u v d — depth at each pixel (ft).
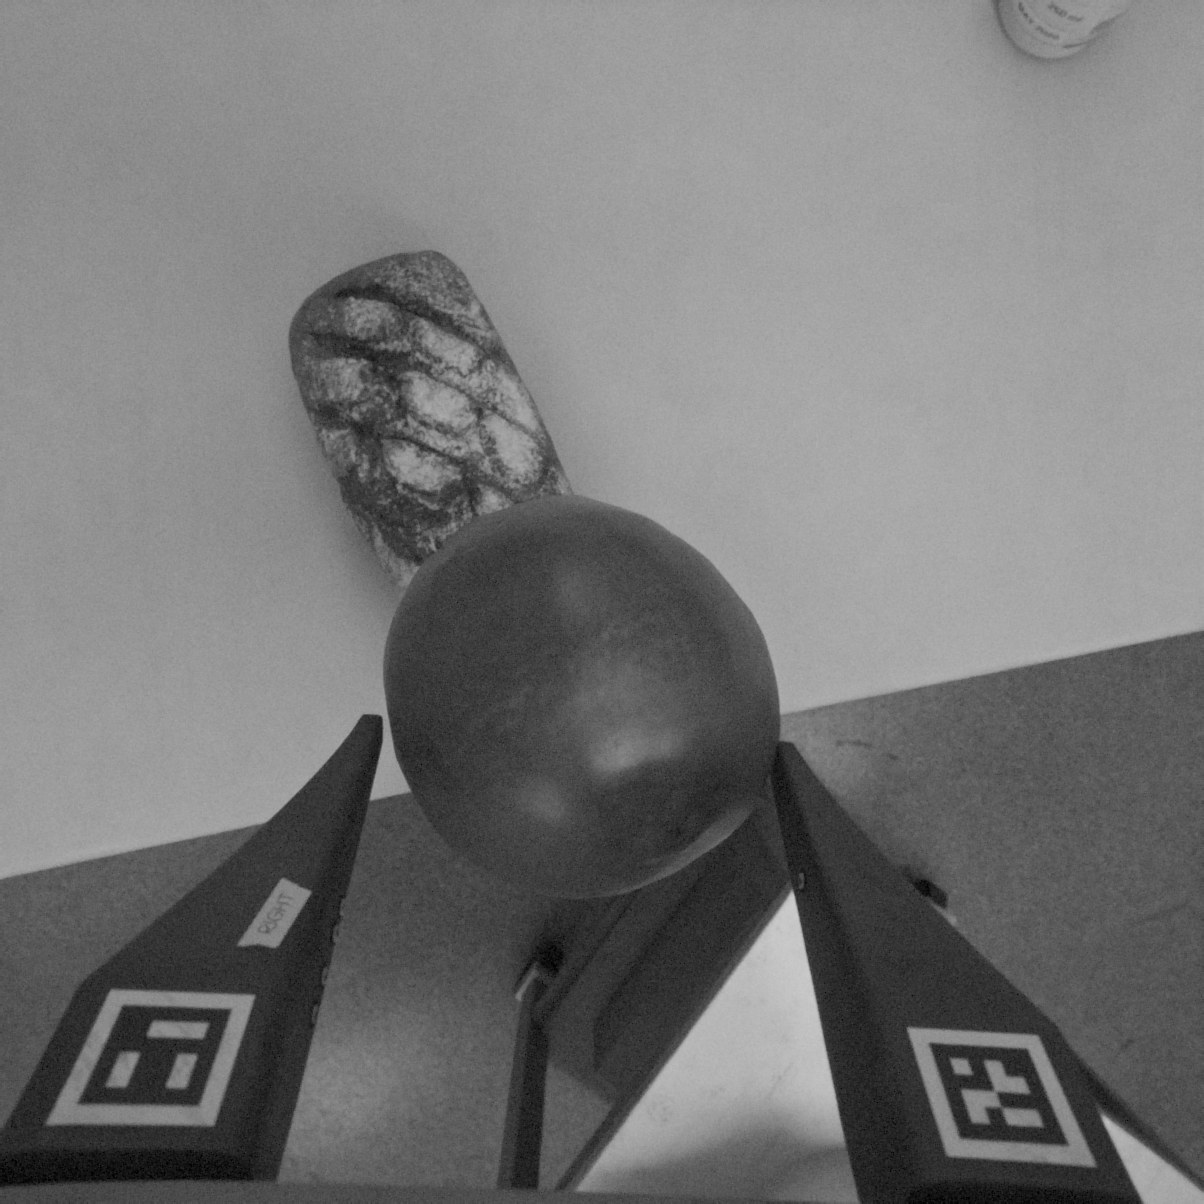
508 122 1.729
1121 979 4.493
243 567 1.744
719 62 1.734
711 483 1.757
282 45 1.717
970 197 1.751
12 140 1.712
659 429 1.752
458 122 1.727
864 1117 0.459
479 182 1.731
